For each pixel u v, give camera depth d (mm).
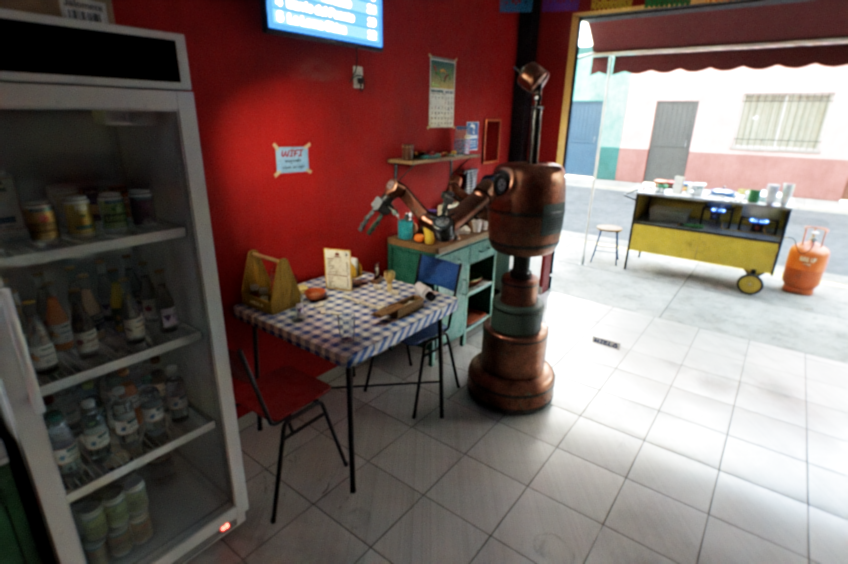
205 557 1782
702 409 2749
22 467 1326
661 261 5597
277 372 2227
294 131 2354
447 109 3319
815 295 4589
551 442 2448
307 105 2381
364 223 2354
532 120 2343
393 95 2859
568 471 2249
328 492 2102
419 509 2017
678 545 1868
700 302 4361
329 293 2440
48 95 1096
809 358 3364
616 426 2584
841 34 3645
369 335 1986
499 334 2614
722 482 2198
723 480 2210
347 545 1842
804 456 2378
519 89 3977
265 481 2154
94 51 1150
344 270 2449
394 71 2821
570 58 3829
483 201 2238
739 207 4996
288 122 2315
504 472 2235
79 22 1115
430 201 3401
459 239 3085
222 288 2226
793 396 2896
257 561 1771
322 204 2601
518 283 2547
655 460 2331
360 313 2203
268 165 2278
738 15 3834
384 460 2299
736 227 4882
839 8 3481
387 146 2915
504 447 2404
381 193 2965
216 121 2029
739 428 2586
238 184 2175
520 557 1805
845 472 2274
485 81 3630
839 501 2099
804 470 2282
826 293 4647
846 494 2139
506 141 4101
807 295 4577
